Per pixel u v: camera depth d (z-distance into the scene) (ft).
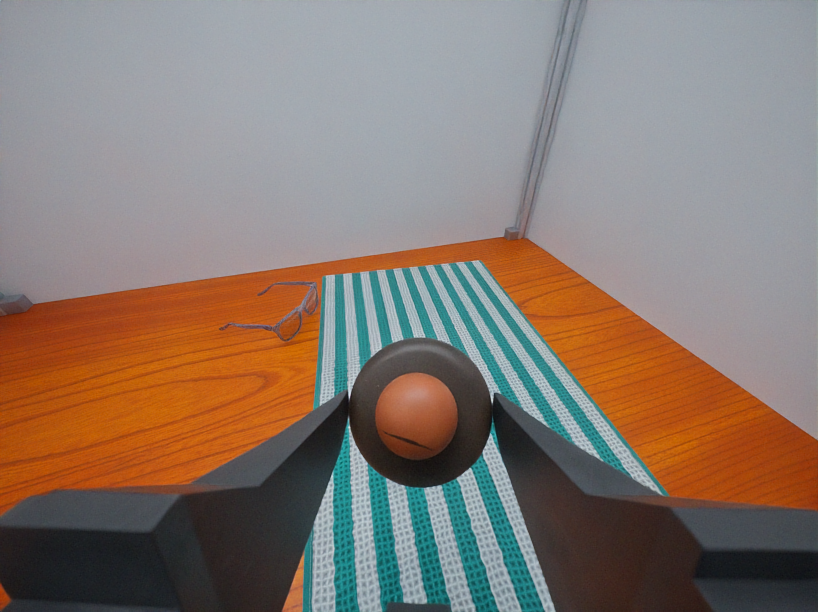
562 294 2.072
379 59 1.768
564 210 2.301
